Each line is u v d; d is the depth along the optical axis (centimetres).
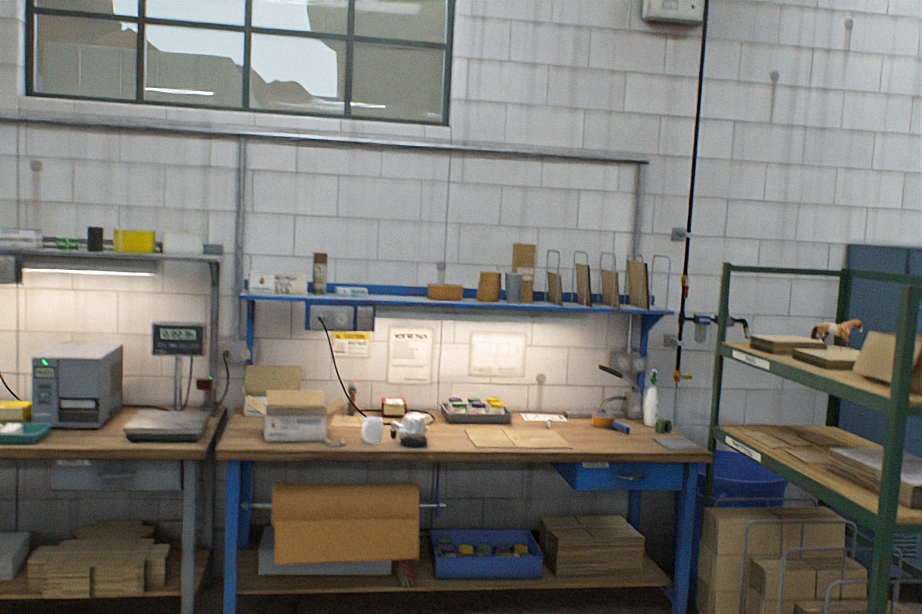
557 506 445.0
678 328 445.4
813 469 317.3
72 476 335.0
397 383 423.9
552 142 424.1
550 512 444.7
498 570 388.6
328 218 410.3
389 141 409.2
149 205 396.4
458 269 423.2
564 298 426.9
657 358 445.3
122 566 350.8
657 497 453.7
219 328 407.5
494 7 412.4
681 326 433.8
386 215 414.6
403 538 358.4
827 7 439.9
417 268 419.8
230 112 397.9
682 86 431.8
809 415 463.0
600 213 431.9
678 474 376.9
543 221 427.6
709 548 375.4
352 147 408.5
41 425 345.2
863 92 448.1
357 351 418.9
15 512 401.3
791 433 373.7
